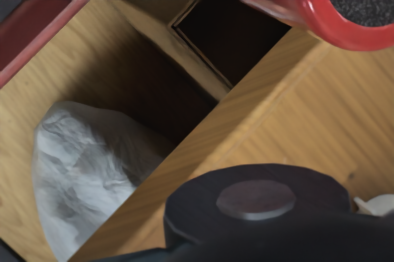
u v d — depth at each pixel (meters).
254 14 1.157
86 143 0.985
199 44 1.140
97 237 0.473
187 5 0.886
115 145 0.972
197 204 0.095
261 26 1.163
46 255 1.129
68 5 0.410
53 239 1.026
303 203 0.093
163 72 1.135
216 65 1.152
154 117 1.142
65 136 1.004
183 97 1.150
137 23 1.039
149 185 0.476
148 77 1.130
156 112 1.142
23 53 0.407
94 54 1.102
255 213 0.091
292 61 0.472
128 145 0.984
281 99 0.467
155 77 1.133
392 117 0.491
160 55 1.125
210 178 0.100
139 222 0.460
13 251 1.154
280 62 0.478
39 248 1.124
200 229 0.090
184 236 0.090
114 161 0.960
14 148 1.091
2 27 0.436
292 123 0.472
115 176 0.959
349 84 0.479
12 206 1.103
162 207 0.458
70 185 0.989
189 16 1.129
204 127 0.481
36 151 1.064
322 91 0.474
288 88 0.467
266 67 0.483
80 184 0.972
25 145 1.095
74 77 1.100
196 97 1.156
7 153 1.090
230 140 0.462
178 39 0.889
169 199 0.096
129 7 0.976
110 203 0.962
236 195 0.095
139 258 0.087
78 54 1.096
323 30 0.211
